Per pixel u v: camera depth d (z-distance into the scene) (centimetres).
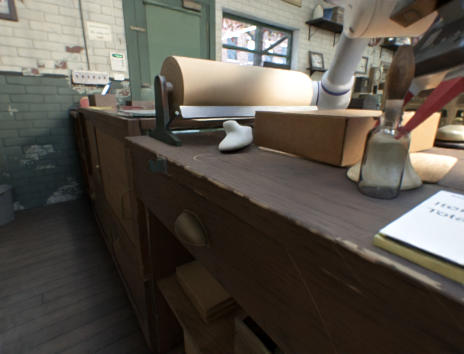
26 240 176.0
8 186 205.6
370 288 16.2
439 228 17.2
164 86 54.8
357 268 16.7
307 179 31.3
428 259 14.5
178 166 39.1
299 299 23.4
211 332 60.6
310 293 22.1
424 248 14.8
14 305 120.4
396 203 24.1
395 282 14.9
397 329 16.4
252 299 29.9
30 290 130.0
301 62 400.2
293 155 43.8
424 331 14.0
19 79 203.7
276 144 47.5
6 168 211.8
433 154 47.9
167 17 260.5
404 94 27.5
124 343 102.2
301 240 20.4
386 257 15.6
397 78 26.9
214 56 302.8
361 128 36.4
